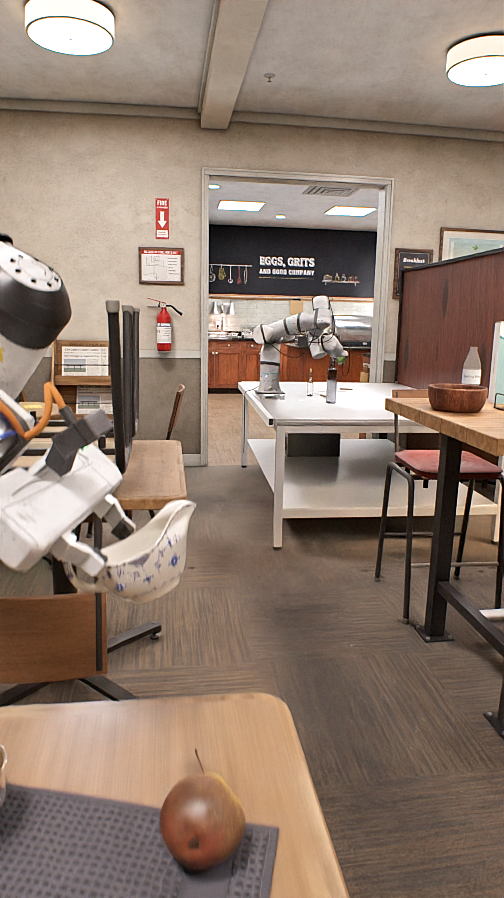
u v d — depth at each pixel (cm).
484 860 134.3
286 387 452.3
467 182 486.9
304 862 49.5
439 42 328.3
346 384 483.6
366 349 734.4
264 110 446.7
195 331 481.3
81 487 60.1
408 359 476.4
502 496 242.4
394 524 366.0
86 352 468.0
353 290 1048.0
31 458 166.3
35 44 339.7
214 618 246.1
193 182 458.4
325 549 323.6
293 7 295.4
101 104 435.8
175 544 58.9
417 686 201.6
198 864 46.0
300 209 844.8
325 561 307.3
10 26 317.7
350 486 361.4
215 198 779.8
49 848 49.9
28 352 61.2
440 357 416.2
